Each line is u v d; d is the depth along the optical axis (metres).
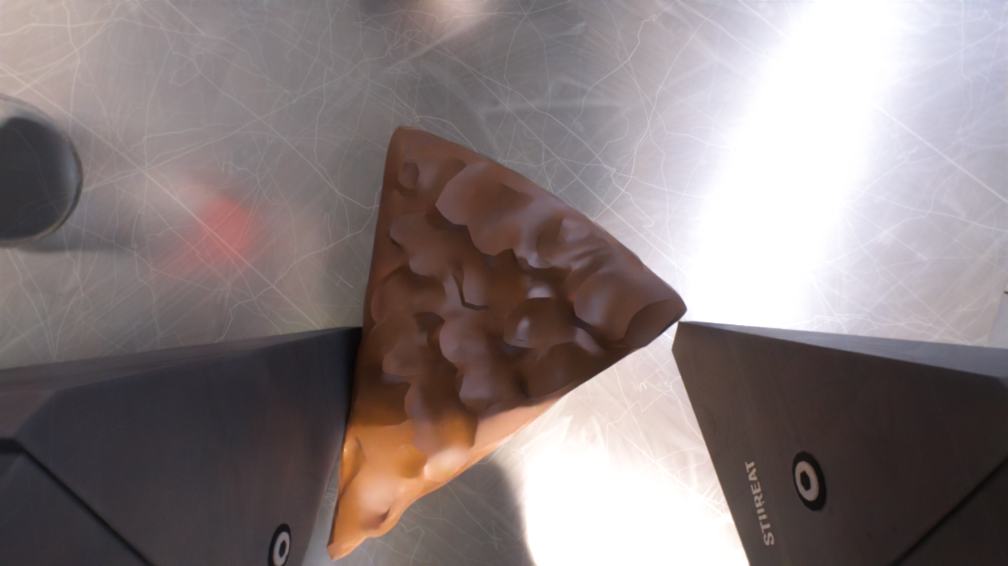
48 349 0.179
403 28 0.182
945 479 0.050
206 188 0.180
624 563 0.186
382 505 0.117
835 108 0.186
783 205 0.186
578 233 0.120
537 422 0.184
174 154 0.180
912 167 0.187
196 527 0.065
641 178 0.185
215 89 0.180
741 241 0.186
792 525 0.079
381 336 0.115
